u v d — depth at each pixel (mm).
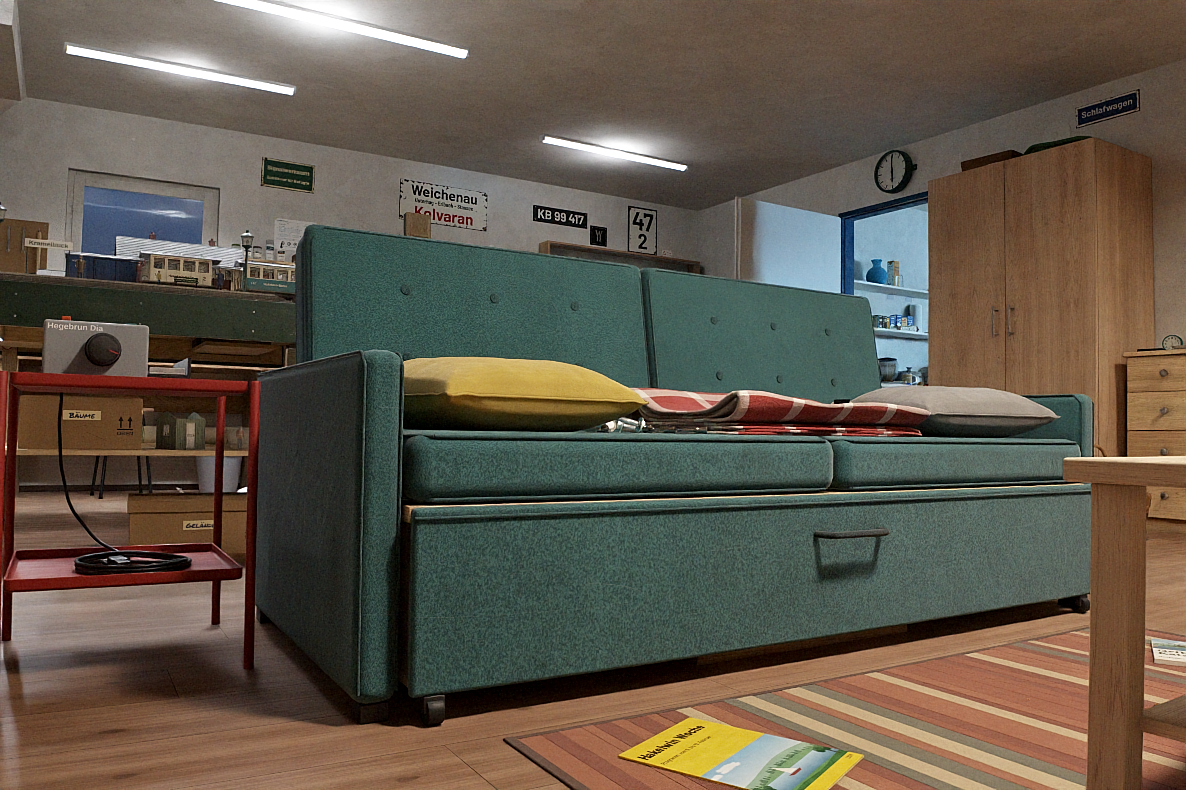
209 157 5809
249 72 4897
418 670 1297
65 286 2656
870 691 1508
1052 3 3911
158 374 1615
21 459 5220
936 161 5744
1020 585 2059
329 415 1445
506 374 1468
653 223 7650
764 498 1653
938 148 5733
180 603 2142
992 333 4674
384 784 1089
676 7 4074
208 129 5808
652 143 6056
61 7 4098
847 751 1210
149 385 1528
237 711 1350
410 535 1359
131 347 1577
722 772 1131
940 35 4282
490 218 6861
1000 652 1785
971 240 4851
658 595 1522
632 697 1472
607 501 1502
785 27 4251
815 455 1748
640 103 5309
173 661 1620
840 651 1801
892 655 1771
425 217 5935
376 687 1300
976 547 1974
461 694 1470
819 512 1723
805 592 1699
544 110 5456
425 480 1334
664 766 1149
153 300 2785
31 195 5271
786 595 1674
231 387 1599
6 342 3305
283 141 6060
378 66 4807
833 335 2750
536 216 7062
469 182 6775
